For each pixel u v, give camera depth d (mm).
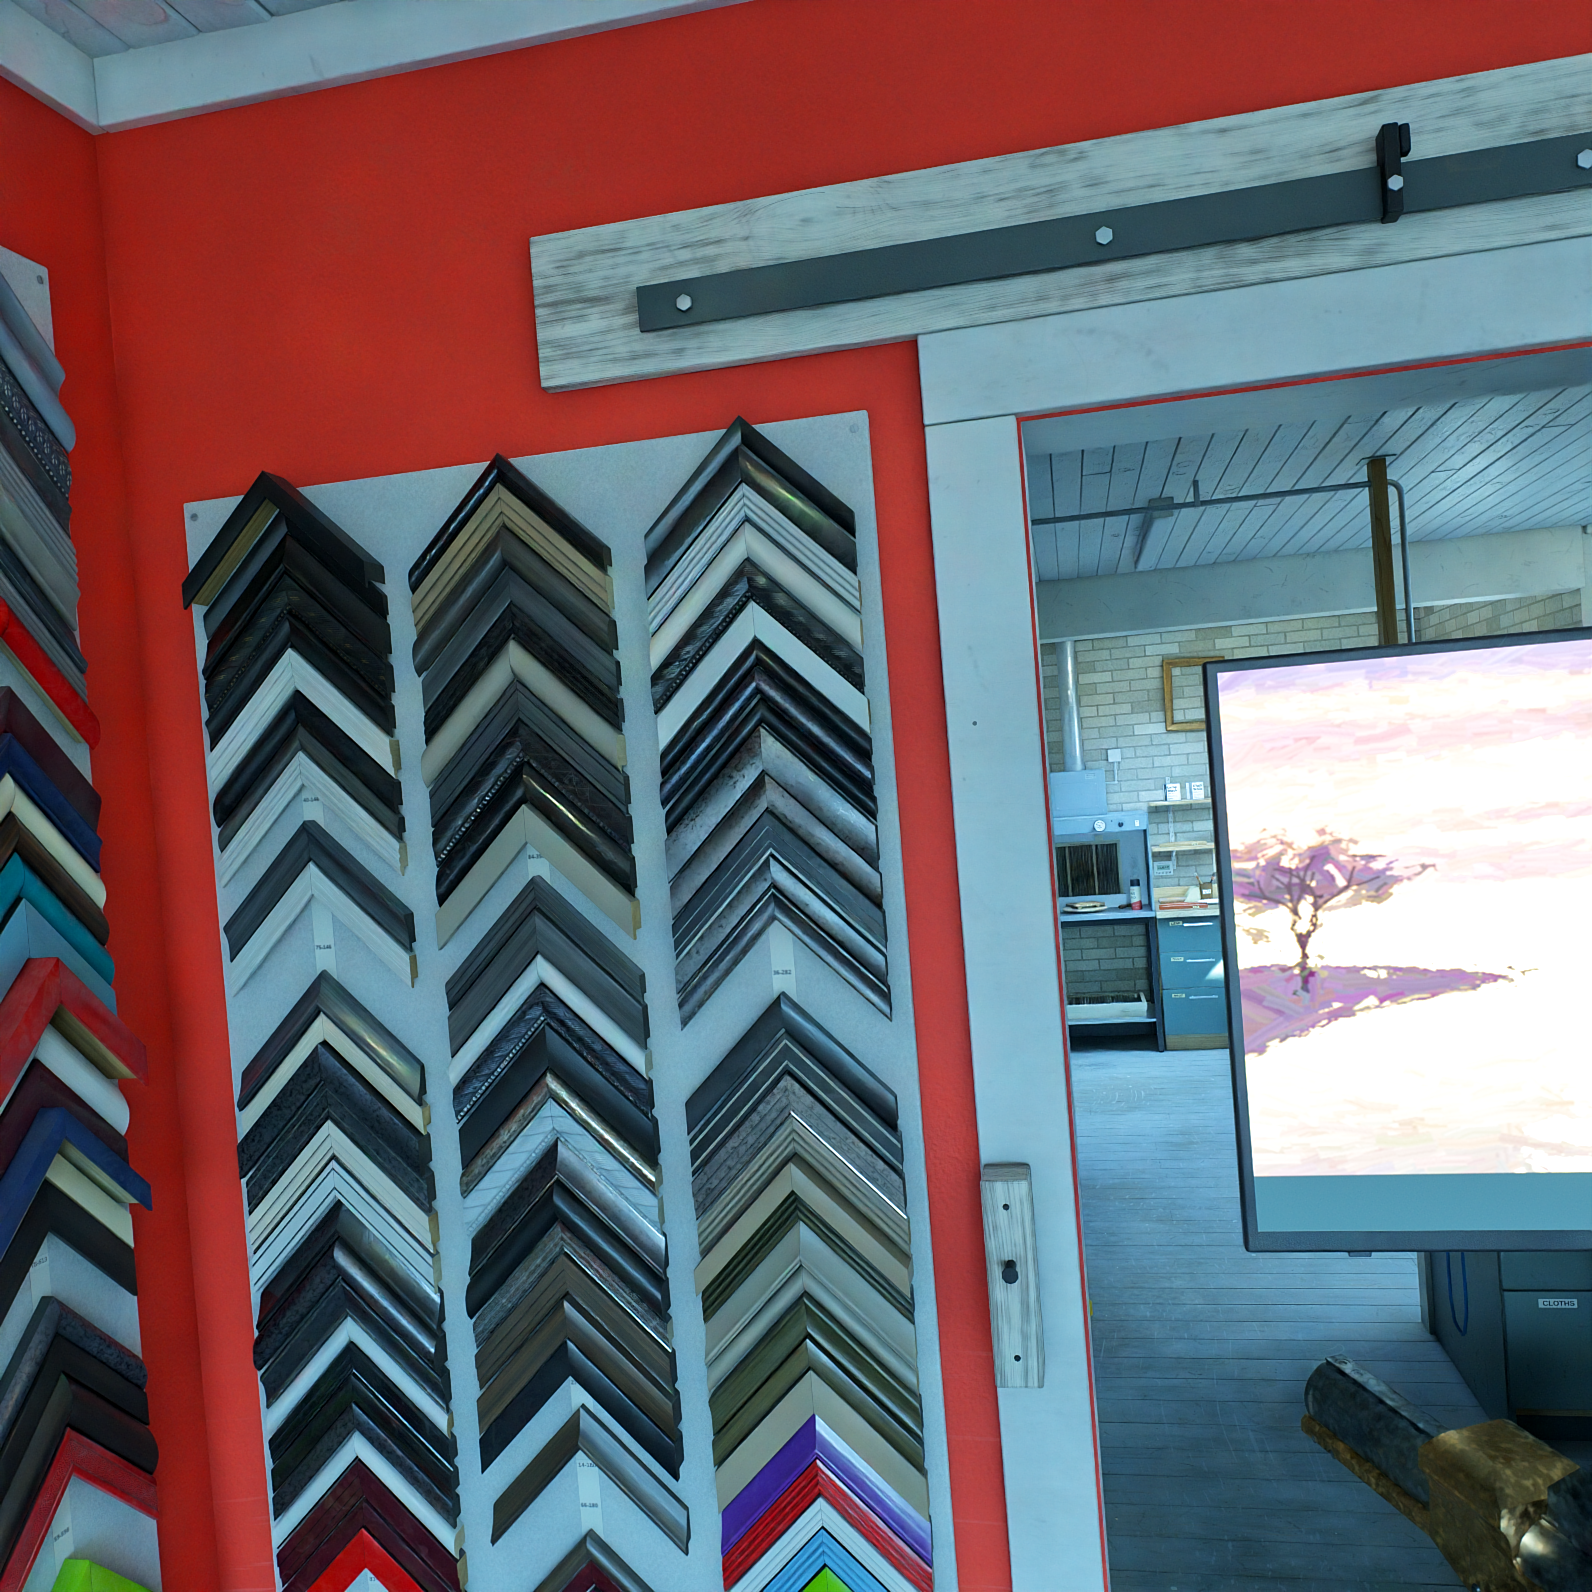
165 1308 1471
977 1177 1329
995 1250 1250
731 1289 1354
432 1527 1423
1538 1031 1032
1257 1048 1076
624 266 1350
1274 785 1067
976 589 1293
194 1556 1487
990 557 1289
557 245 1364
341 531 1426
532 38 1374
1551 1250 1036
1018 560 1284
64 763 1334
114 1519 1358
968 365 1286
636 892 1382
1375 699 1049
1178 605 6133
